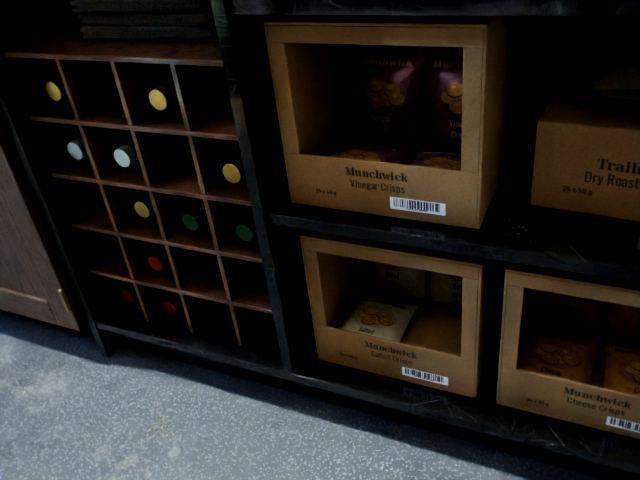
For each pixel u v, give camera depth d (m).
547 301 1.022
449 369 0.925
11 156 0.998
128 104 0.890
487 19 0.647
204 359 1.175
